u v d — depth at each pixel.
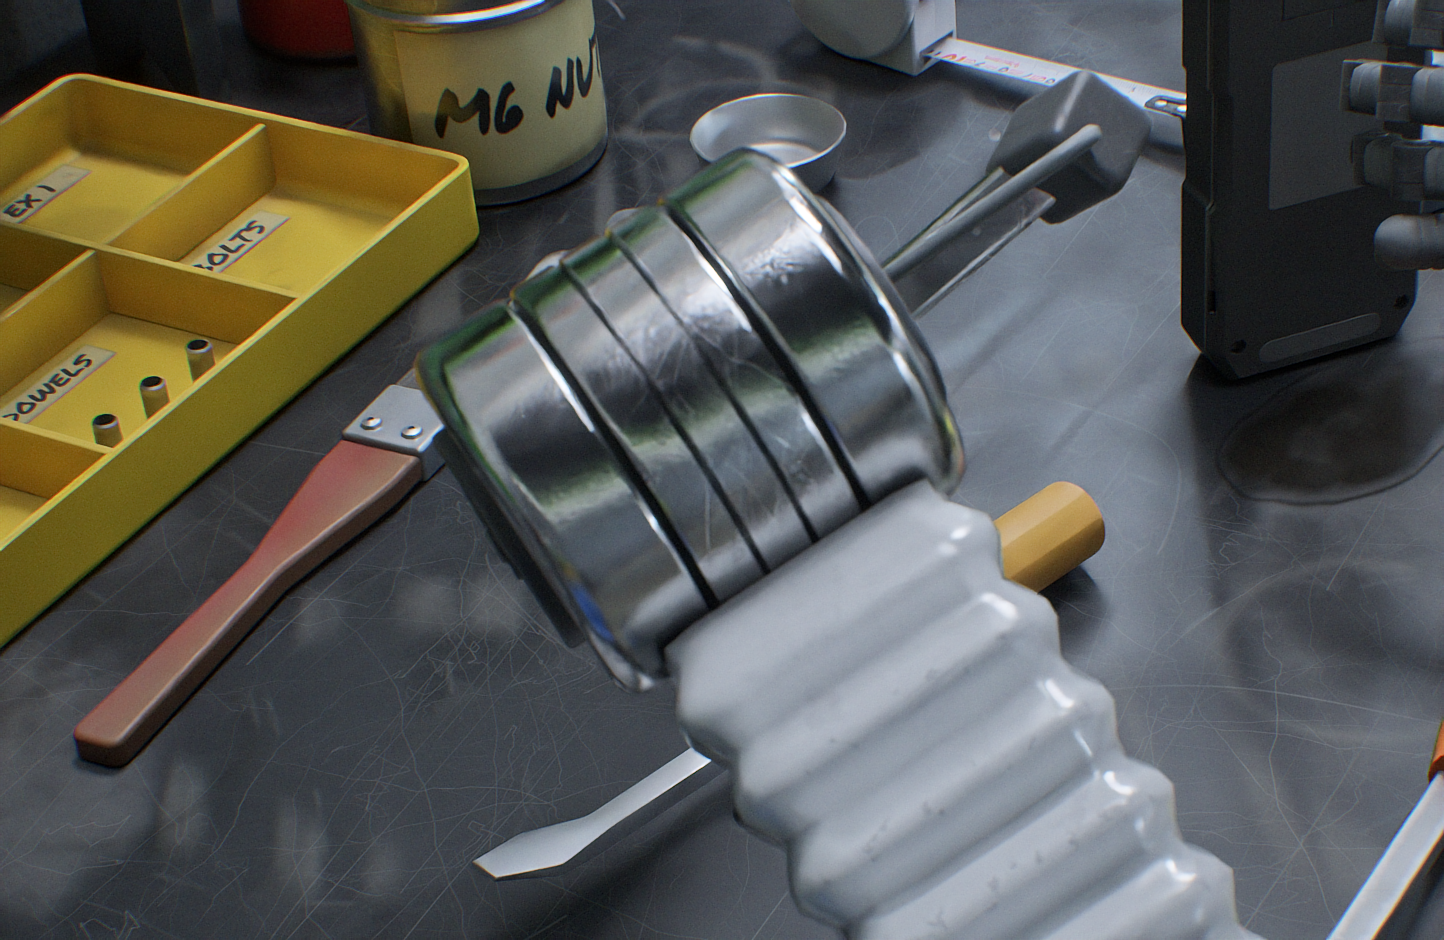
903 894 0.445
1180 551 0.809
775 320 0.448
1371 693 0.755
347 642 0.801
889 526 0.457
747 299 0.449
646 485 0.447
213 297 0.913
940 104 1.023
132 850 0.739
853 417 0.452
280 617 0.813
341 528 0.830
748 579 0.459
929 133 1.007
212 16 1.041
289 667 0.794
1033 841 0.444
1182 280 0.868
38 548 0.810
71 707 0.787
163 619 0.815
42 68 1.093
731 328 0.448
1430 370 0.869
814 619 0.451
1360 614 0.781
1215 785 0.731
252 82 1.072
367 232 0.971
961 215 0.513
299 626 0.809
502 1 0.943
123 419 0.891
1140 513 0.824
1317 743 0.741
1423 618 0.778
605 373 0.447
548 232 0.971
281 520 0.832
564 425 0.446
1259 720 0.750
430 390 0.457
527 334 0.454
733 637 0.454
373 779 0.755
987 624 0.448
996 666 0.447
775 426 0.448
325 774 0.758
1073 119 0.516
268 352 0.880
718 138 0.993
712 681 0.451
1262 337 0.863
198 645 0.789
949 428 0.461
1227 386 0.872
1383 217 0.855
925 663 0.447
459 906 0.715
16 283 0.956
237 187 0.982
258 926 0.714
